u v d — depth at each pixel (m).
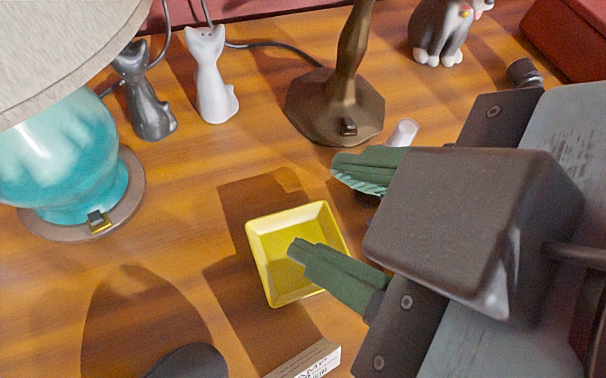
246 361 0.293
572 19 0.478
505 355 0.071
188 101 0.414
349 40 0.336
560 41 0.500
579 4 0.465
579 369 0.062
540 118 0.089
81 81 0.140
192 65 0.442
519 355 0.069
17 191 0.236
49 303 0.295
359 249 0.352
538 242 0.064
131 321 0.296
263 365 0.293
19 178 0.229
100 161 0.264
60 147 0.235
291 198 0.370
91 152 0.254
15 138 0.217
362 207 0.375
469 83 0.489
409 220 0.079
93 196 0.294
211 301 0.312
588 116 0.080
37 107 0.131
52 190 0.246
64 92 0.137
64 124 0.235
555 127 0.085
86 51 0.139
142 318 0.298
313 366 0.262
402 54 0.500
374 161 0.150
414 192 0.081
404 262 0.075
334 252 0.146
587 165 0.075
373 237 0.085
